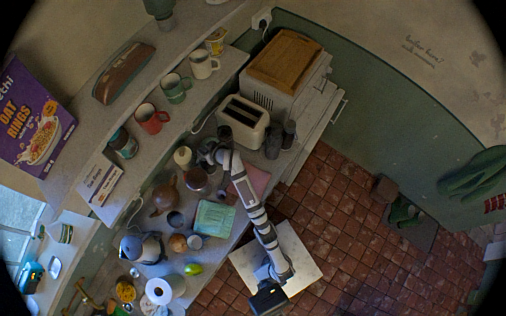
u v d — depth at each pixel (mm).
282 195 2158
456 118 1073
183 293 1052
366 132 1812
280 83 1154
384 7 892
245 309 1802
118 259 1135
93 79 557
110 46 565
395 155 1780
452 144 1238
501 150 868
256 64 1253
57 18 345
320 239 2022
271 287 584
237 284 1881
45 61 385
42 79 404
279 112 1322
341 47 1304
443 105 1090
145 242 976
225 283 1883
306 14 1243
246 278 1231
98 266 1098
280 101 1227
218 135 1088
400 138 1590
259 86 1224
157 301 833
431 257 1913
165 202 1098
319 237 2034
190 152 1191
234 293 1852
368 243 2002
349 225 2063
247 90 1325
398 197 2103
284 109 1267
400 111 1394
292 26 1390
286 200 2143
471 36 642
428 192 1814
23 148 350
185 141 1333
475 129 998
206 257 1123
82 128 502
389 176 2067
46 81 420
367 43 1156
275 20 1423
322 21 1221
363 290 1843
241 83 1299
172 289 868
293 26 1385
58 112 422
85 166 473
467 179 1161
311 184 2201
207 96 859
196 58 858
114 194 727
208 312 1781
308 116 1465
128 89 539
